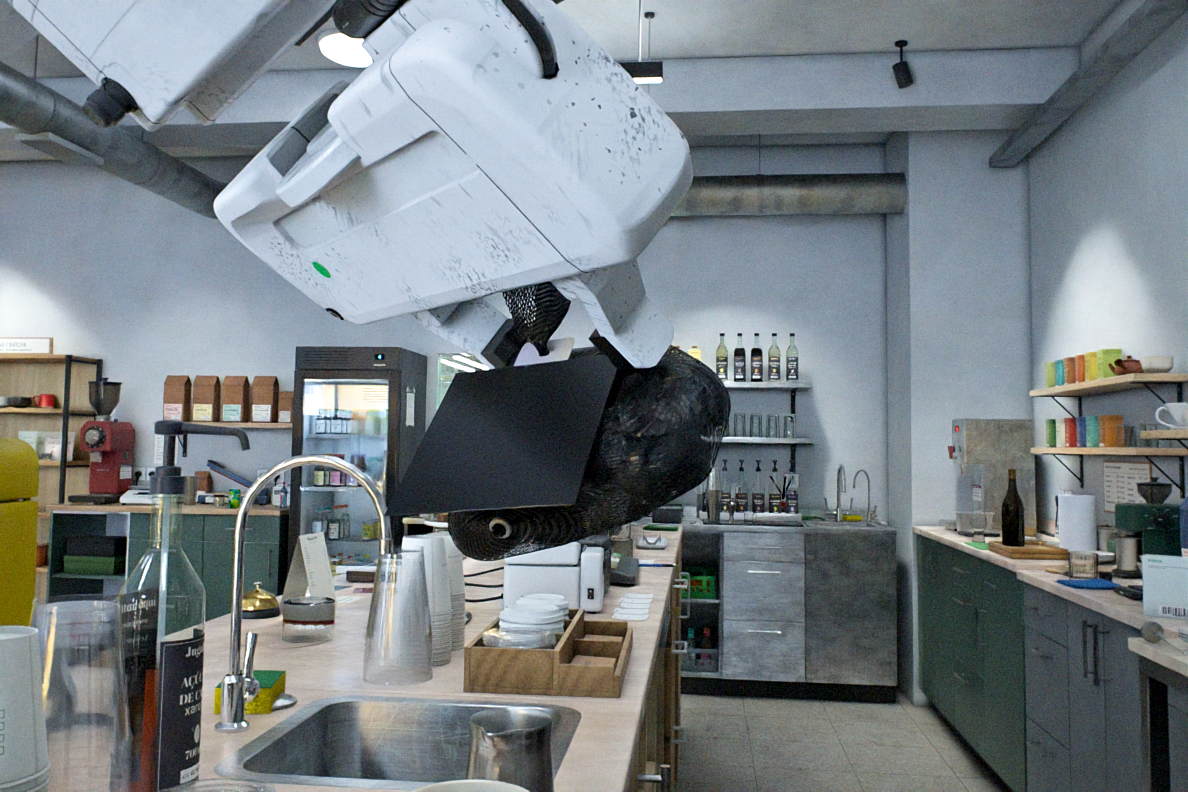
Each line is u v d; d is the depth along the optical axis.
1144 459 3.921
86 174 6.708
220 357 6.503
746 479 6.057
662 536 3.685
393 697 1.289
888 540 5.280
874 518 5.656
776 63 4.770
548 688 1.315
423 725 1.261
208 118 0.291
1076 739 3.021
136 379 6.559
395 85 0.249
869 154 6.116
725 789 3.904
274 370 6.454
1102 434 3.991
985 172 5.363
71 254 6.678
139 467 6.504
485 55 0.235
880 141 6.079
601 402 0.316
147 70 0.266
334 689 1.336
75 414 6.303
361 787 0.953
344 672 1.432
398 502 0.311
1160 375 3.554
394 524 5.629
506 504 0.293
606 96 0.246
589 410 0.315
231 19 0.259
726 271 6.164
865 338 6.037
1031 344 5.267
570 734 1.135
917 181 5.401
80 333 6.628
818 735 4.659
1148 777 2.081
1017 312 5.290
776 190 5.556
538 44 0.232
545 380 0.335
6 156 6.674
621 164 0.246
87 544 5.976
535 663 1.319
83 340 6.622
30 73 5.148
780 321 6.103
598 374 0.328
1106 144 4.306
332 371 5.731
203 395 6.314
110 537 6.068
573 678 1.313
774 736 4.633
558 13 0.244
